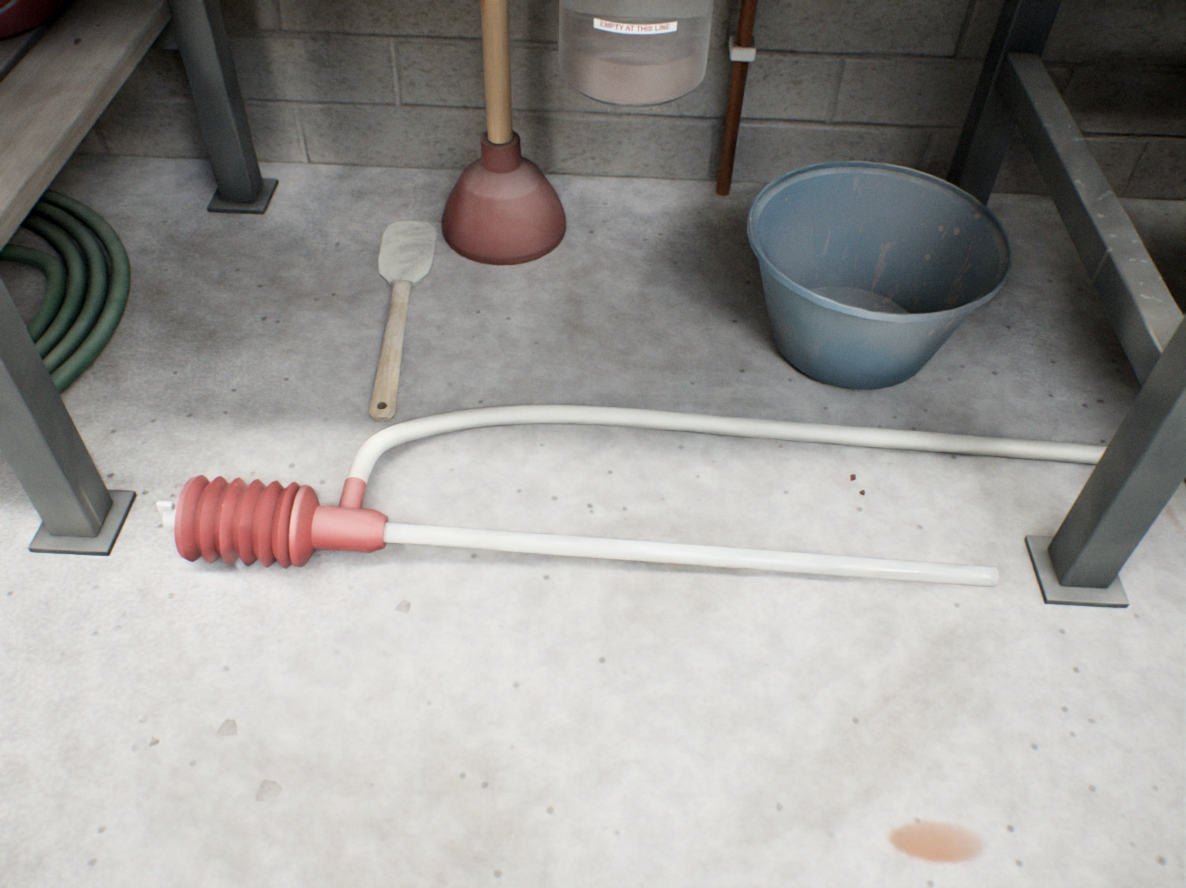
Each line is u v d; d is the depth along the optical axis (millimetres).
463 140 1090
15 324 638
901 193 920
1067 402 882
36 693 675
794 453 835
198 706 670
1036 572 752
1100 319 960
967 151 976
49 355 877
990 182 996
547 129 1075
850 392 886
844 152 1077
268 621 716
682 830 619
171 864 600
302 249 1014
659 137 1075
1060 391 891
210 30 922
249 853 605
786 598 737
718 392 883
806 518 788
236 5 993
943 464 829
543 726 665
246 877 596
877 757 654
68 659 693
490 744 655
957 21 970
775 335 904
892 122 1049
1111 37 973
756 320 950
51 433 686
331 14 995
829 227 945
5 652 696
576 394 878
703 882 598
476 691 681
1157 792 641
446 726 663
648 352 917
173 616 718
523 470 817
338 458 823
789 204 914
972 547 771
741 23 955
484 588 738
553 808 627
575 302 964
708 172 1103
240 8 995
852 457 833
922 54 995
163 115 1086
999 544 774
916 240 929
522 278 988
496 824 620
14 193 690
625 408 847
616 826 620
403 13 991
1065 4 953
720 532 777
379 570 748
